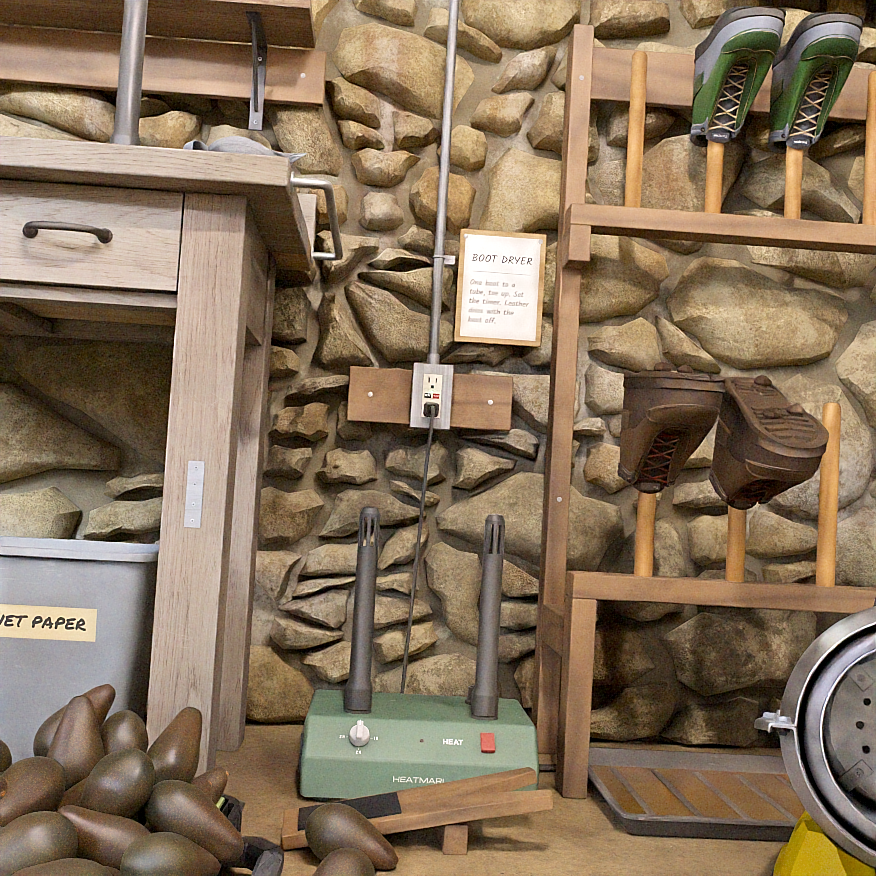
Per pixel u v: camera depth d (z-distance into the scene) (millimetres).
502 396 1983
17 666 1484
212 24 1915
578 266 1930
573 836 1448
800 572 2032
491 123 2076
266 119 2085
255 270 1680
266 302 1838
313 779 1527
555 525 1932
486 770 1541
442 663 2001
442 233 1973
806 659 944
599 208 1891
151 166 1423
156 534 2033
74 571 1484
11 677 1484
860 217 2140
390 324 2013
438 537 2062
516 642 2015
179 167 1425
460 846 1344
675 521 2089
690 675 2049
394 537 2019
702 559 2047
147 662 1615
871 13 2159
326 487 2055
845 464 2047
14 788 1076
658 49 2097
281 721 2017
